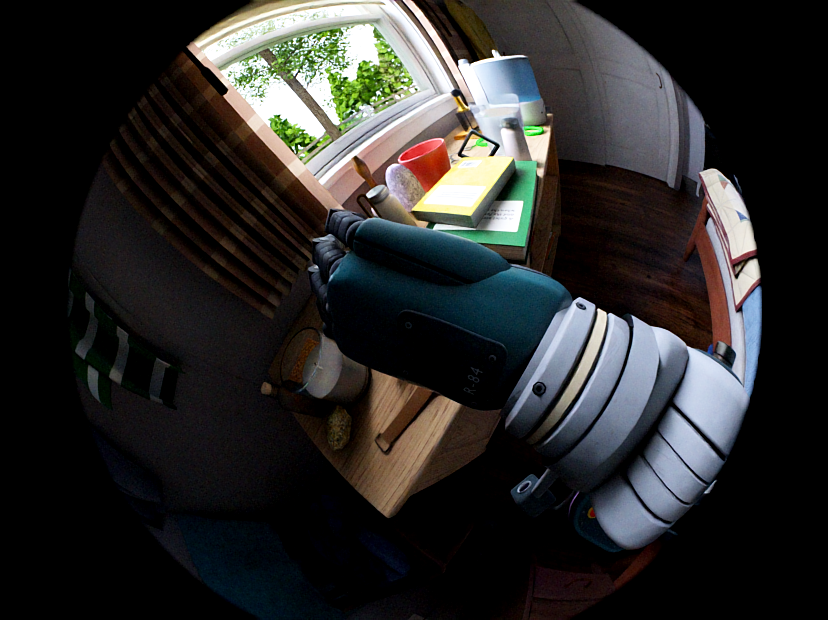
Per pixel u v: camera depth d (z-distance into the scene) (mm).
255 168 227
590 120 810
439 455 248
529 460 619
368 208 520
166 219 144
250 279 278
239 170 207
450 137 616
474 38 418
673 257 564
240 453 354
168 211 136
